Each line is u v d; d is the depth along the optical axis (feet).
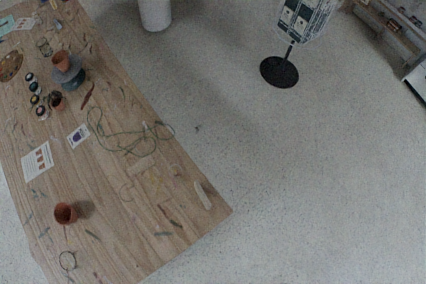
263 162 6.094
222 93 6.781
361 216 5.710
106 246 2.788
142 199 3.095
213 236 5.296
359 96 7.294
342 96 7.194
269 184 5.884
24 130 3.273
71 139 3.305
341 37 8.442
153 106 6.443
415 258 5.258
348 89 7.348
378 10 8.270
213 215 3.102
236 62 7.276
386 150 6.590
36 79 3.631
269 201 5.719
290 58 7.577
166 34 7.549
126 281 2.636
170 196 3.148
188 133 6.224
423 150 6.775
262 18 8.287
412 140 6.879
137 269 2.722
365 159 6.390
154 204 3.086
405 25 7.631
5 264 4.318
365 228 5.580
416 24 6.977
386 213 5.777
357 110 7.049
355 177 6.142
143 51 7.188
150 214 3.029
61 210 2.729
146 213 3.028
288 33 5.424
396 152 6.605
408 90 7.844
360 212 5.753
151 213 3.035
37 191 2.926
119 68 3.883
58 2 4.664
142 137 3.402
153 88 6.667
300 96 6.999
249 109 6.655
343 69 7.694
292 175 6.022
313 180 6.014
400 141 6.793
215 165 5.959
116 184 3.133
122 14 7.901
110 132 3.418
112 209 2.995
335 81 7.411
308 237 5.429
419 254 5.309
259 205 5.663
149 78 6.791
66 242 2.715
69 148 3.253
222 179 5.838
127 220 2.963
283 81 7.053
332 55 7.908
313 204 5.765
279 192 5.825
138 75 6.807
